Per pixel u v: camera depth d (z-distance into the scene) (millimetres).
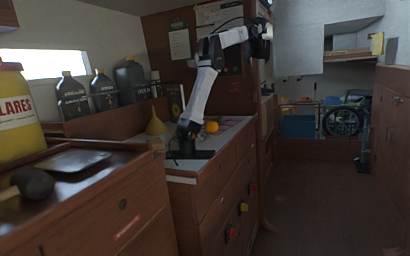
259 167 1502
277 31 2405
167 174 710
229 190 985
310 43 2313
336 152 2556
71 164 588
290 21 2330
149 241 619
